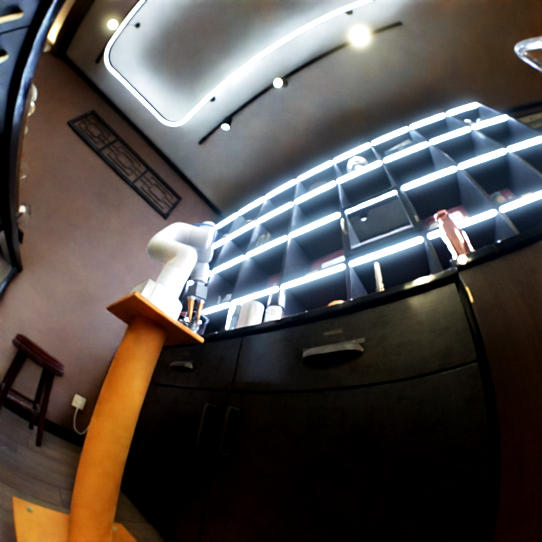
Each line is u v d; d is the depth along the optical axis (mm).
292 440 387
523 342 246
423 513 165
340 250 1500
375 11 875
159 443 583
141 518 425
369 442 304
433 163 1258
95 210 1481
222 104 1770
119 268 1576
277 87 1602
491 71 857
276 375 519
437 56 1012
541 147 552
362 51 1207
